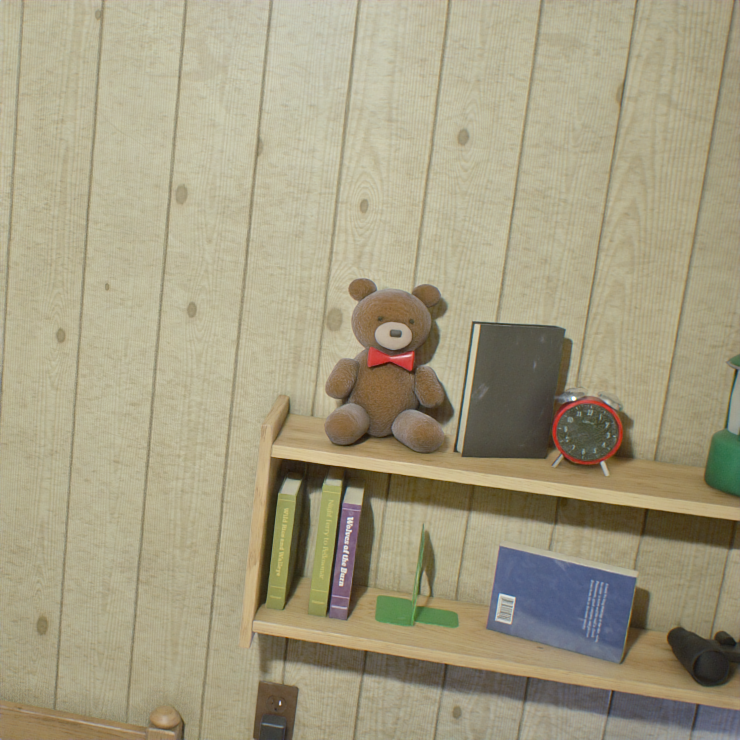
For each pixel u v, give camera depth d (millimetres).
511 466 1634
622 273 1696
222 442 1875
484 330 1621
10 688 2046
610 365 1725
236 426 1865
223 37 1750
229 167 1786
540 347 1647
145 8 1765
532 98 1675
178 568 1934
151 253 1838
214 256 1818
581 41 1646
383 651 1665
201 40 1757
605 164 1671
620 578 1632
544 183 1694
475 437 1657
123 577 1958
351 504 1689
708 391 1703
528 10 1653
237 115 1768
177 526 1920
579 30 1643
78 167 1836
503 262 1729
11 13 1810
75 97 1815
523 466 1639
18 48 1819
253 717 1959
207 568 1923
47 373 1915
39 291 1890
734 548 1739
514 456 1679
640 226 1678
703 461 1724
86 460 1930
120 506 1934
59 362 1907
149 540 1935
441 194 1728
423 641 1675
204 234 1815
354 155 1743
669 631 1719
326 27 1715
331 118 1740
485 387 1642
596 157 1672
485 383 1641
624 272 1695
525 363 1648
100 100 1807
